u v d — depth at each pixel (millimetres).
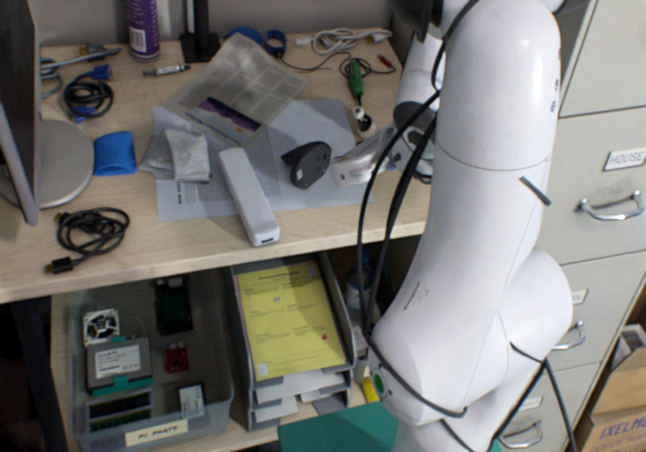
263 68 1577
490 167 608
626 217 1283
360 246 752
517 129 592
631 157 1263
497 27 575
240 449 1771
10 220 1199
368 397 1701
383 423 1073
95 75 1470
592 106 1160
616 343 1633
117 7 1551
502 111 586
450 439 795
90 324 1754
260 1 1639
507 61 573
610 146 1230
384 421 1076
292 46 1652
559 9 655
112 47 1563
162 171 1305
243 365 1597
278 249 1232
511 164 605
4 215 1205
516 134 594
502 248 644
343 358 1603
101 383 1624
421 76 1008
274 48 1605
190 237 1218
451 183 637
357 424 1067
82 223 1193
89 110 1394
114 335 1715
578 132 1186
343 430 1058
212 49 1591
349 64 1585
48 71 1455
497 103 585
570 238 1350
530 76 578
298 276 1751
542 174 627
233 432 1612
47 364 1296
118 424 1586
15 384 1877
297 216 1281
